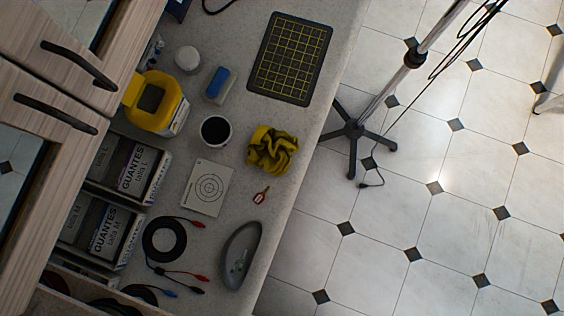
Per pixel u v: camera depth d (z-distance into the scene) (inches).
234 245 39.47
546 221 73.99
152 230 39.82
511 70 78.97
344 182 76.14
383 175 76.17
